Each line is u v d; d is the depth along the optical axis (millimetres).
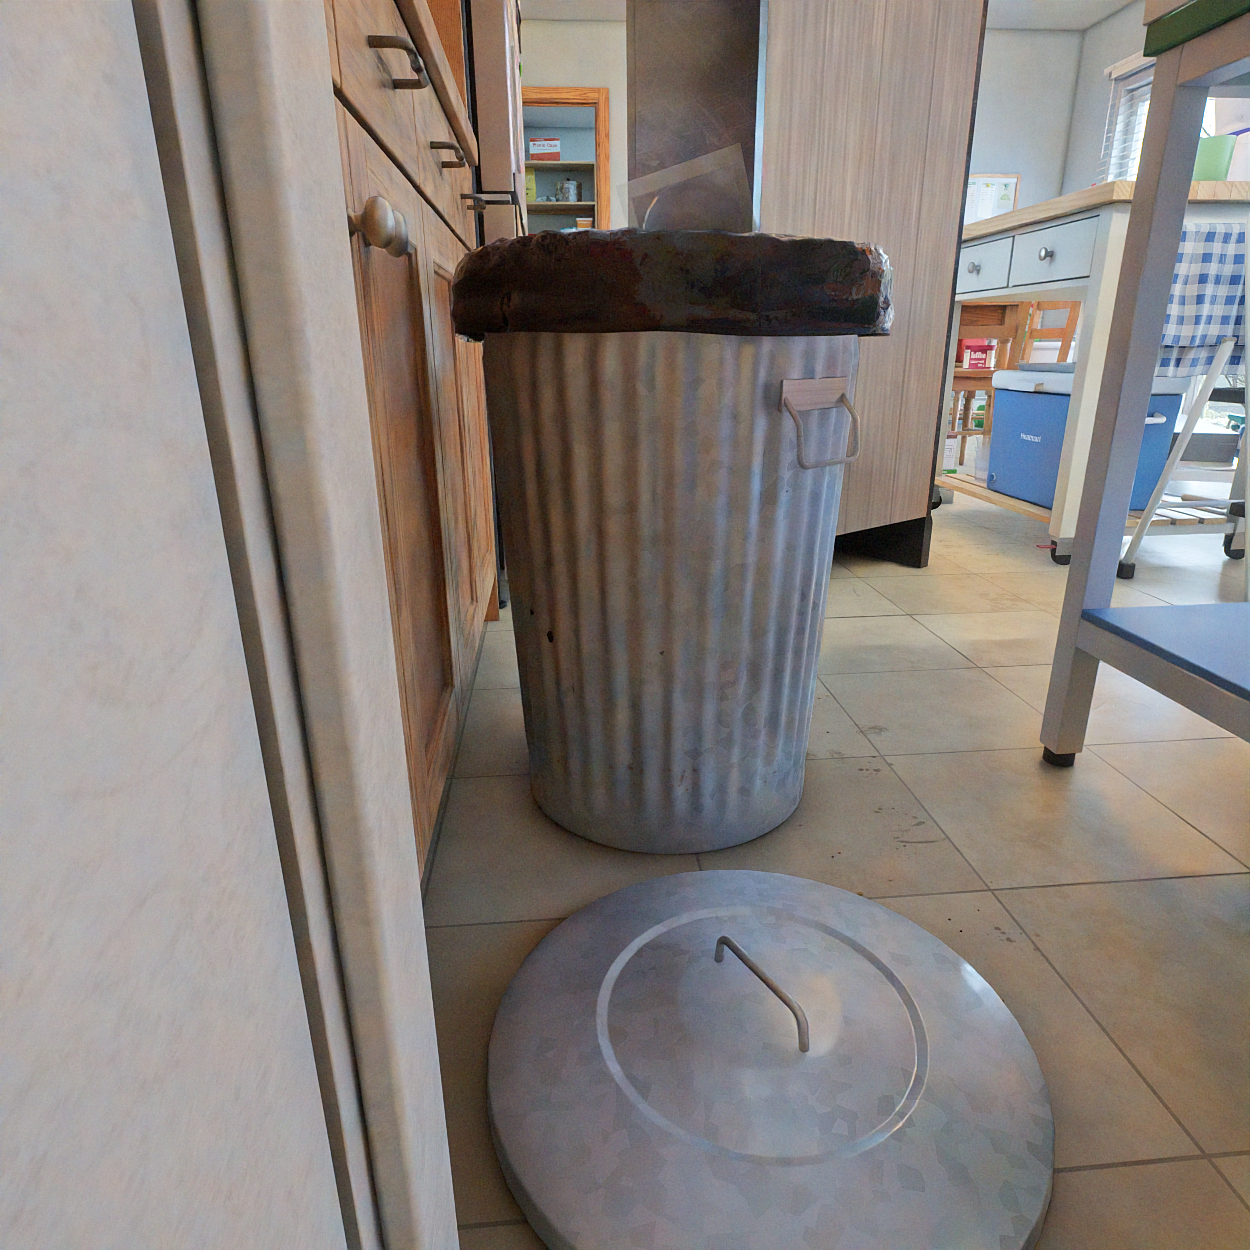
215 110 175
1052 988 741
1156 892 869
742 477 788
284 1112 205
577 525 821
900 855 936
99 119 137
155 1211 142
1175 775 1102
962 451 3883
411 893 291
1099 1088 641
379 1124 269
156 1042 144
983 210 5439
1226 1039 685
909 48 1630
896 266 1772
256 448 198
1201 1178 572
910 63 1642
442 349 1070
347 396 226
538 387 792
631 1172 542
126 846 137
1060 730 1108
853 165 1620
